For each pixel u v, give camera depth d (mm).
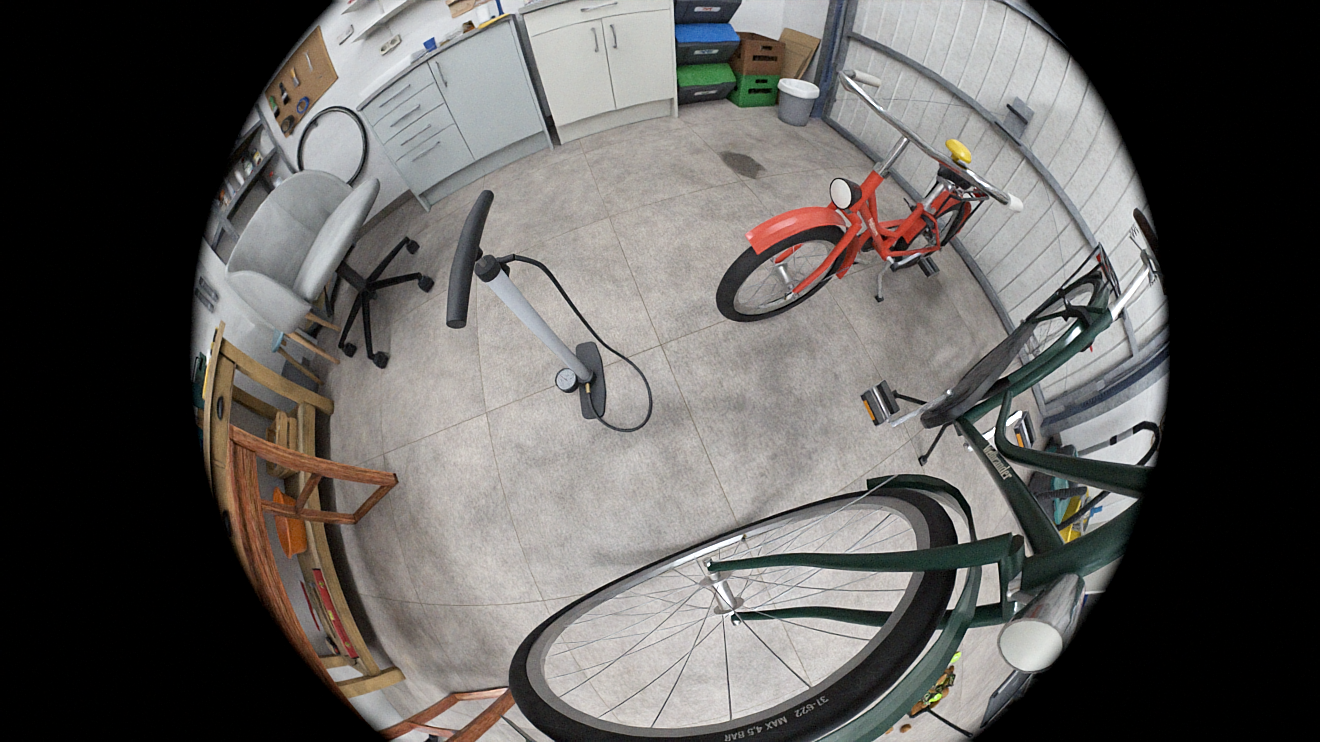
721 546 645
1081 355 440
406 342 957
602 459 787
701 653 548
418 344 950
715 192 1188
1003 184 651
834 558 240
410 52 581
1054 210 426
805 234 583
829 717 64
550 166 1345
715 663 529
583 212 1166
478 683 413
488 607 581
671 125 1463
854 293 976
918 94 814
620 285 1007
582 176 1279
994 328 904
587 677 498
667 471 772
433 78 678
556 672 497
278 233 364
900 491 368
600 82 1135
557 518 719
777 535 689
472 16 625
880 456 752
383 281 885
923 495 305
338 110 484
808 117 1429
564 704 129
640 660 538
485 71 813
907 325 921
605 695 467
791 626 568
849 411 814
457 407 847
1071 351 221
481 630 536
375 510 666
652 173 1257
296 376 689
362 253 1271
